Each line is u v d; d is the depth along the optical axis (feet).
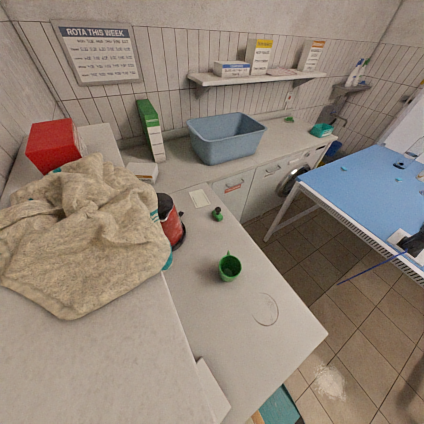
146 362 0.536
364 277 5.097
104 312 0.622
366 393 3.412
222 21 3.316
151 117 2.975
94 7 2.423
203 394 0.496
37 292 0.634
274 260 5.327
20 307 0.615
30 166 1.181
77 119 3.185
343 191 3.389
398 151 4.682
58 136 1.045
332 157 7.963
